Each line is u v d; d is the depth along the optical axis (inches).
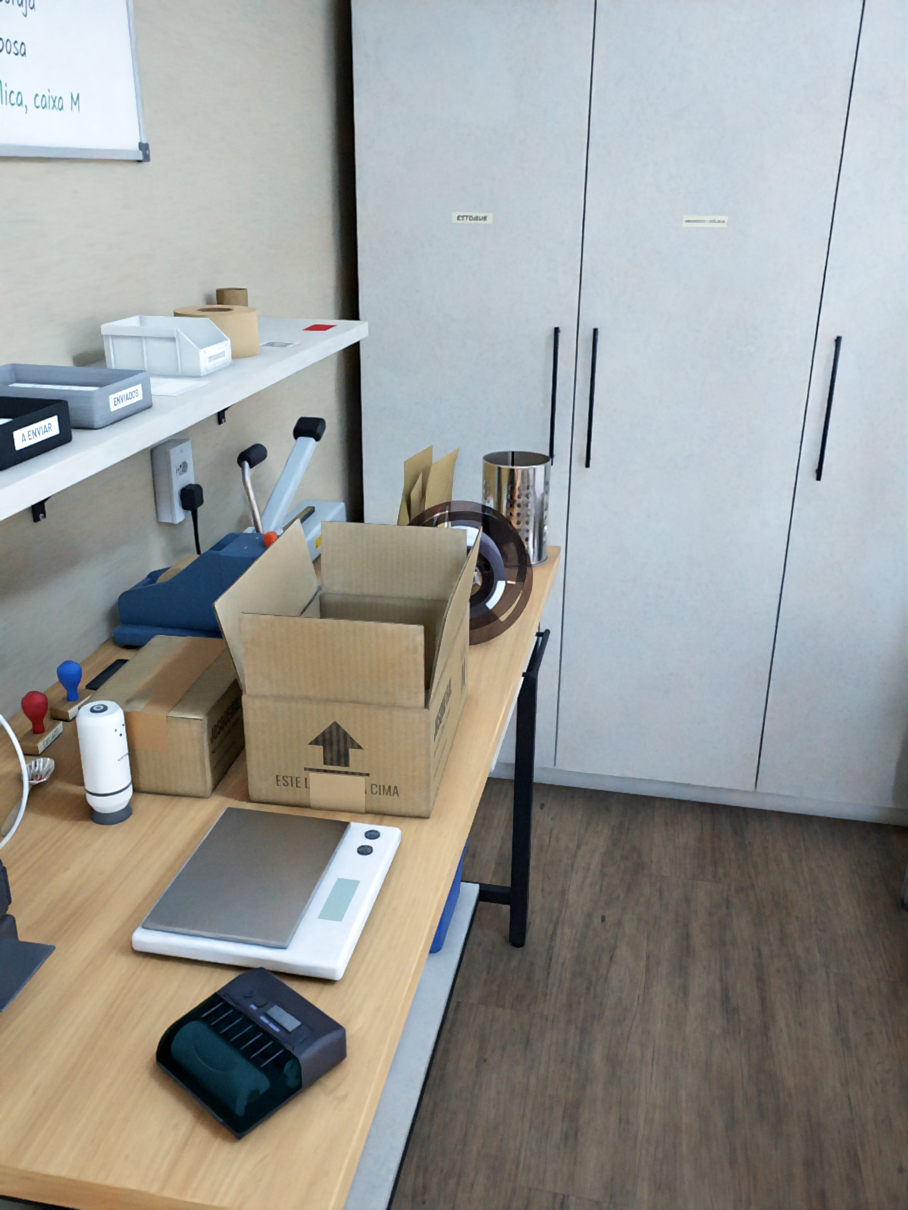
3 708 52.51
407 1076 69.19
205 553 58.29
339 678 43.03
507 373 95.83
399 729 43.53
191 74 66.48
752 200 86.82
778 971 87.19
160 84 62.78
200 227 69.28
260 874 39.59
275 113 80.08
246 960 36.14
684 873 99.05
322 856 40.64
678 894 96.19
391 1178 62.34
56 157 52.44
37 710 49.39
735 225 87.73
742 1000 84.11
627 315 91.96
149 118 61.82
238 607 44.82
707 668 102.26
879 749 101.76
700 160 86.52
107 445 41.49
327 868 40.07
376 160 91.51
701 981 85.99
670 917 93.23
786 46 82.55
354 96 90.03
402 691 42.85
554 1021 81.79
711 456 94.88
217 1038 31.64
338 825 42.55
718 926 92.21
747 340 90.75
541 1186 68.74
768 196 86.49
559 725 107.70
